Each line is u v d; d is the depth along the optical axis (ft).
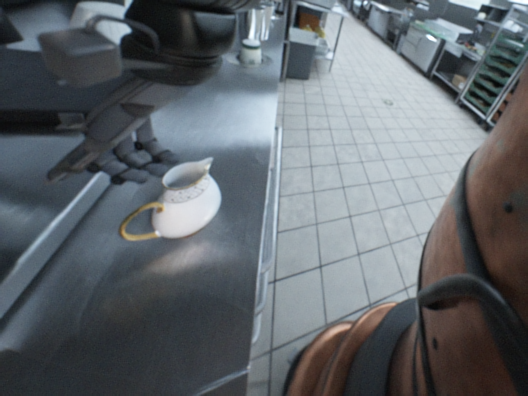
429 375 0.594
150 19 0.487
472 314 0.480
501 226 0.472
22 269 0.686
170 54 0.541
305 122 6.243
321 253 3.489
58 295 0.730
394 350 1.364
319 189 4.490
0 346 0.623
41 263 0.744
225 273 0.907
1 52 1.434
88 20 0.317
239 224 1.080
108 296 0.761
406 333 1.342
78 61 0.307
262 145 1.558
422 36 14.268
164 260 0.884
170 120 1.495
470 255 0.519
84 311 0.718
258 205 1.188
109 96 0.556
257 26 2.891
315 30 11.115
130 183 1.086
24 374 0.600
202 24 0.527
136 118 0.566
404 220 4.484
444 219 0.740
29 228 0.748
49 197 0.836
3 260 0.672
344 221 4.066
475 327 0.465
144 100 0.560
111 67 0.352
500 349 0.399
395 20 18.002
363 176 5.167
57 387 0.598
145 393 0.630
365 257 3.642
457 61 14.122
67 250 0.824
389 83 11.096
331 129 6.342
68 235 0.860
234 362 0.724
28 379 0.596
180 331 0.744
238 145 1.492
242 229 1.065
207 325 0.774
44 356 0.631
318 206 4.163
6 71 1.319
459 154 7.339
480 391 0.433
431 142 7.442
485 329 0.442
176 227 0.868
